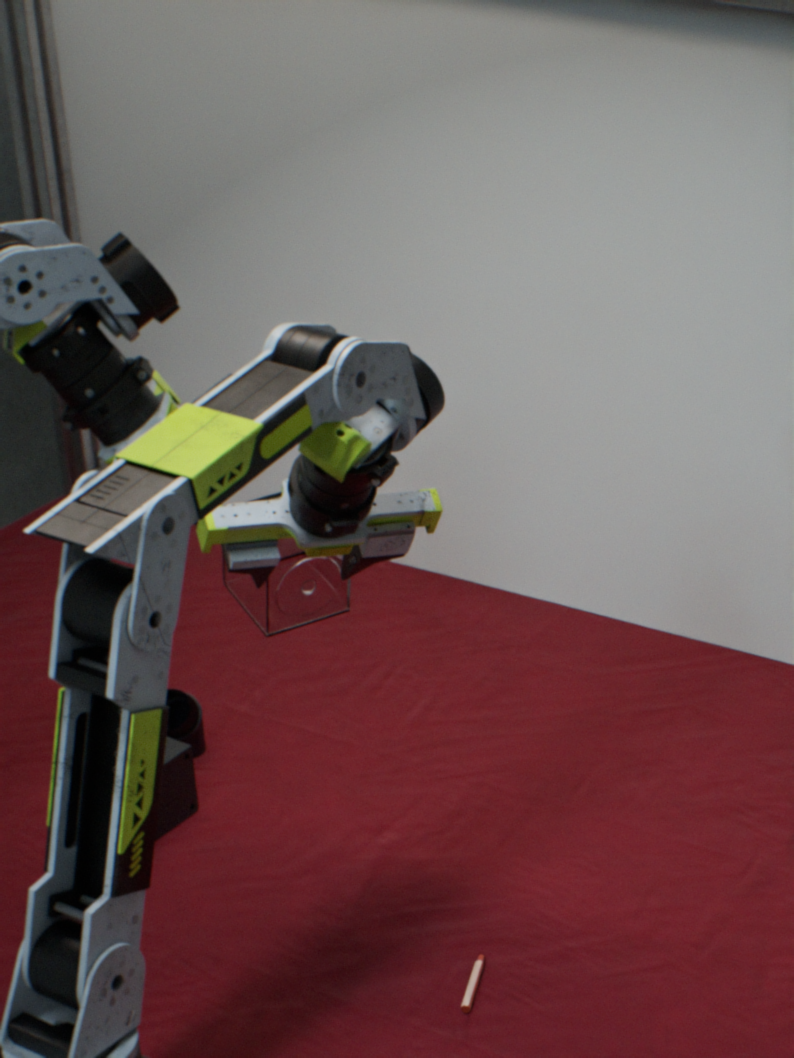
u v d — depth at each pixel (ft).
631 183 7.427
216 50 7.946
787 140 7.106
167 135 8.211
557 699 7.782
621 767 7.422
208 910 6.745
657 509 7.959
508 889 6.845
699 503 7.867
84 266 5.846
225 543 6.081
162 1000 6.385
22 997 5.605
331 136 7.886
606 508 8.058
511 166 7.607
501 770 7.402
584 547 8.180
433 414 6.000
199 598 8.373
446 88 7.588
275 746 7.516
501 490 8.237
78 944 5.523
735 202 7.285
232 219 8.246
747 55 7.039
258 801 7.238
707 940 6.637
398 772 7.387
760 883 6.880
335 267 8.130
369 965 6.526
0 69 10.432
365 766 7.416
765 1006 6.381
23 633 8.143
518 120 7.516
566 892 6.834
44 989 5.557
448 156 7.703
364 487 5.917
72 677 5.334
